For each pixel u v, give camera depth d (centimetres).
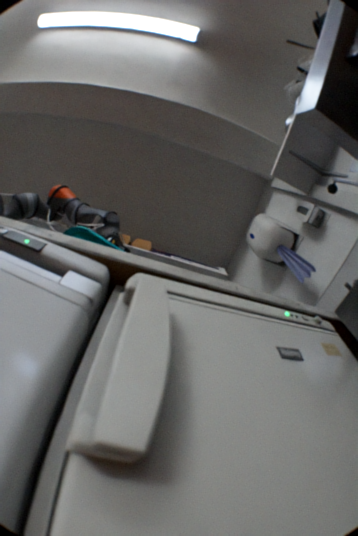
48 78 102.9
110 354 19.7
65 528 5.3
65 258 30.3
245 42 94.1
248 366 24.3
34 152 135.1
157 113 115.6
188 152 143.5
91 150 139.7
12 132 122.4
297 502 9.3
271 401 20.0
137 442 10.0
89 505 7.4
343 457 13.3
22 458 8.7
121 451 9.6
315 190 87.7
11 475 7.0
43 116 120.0
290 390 22.0
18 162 137.6
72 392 18.6
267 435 15.9
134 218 170.5
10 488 6.2
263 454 13.9
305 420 18.0
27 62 90.4
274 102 119.7
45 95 100.3
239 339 28.7
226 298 37.6
